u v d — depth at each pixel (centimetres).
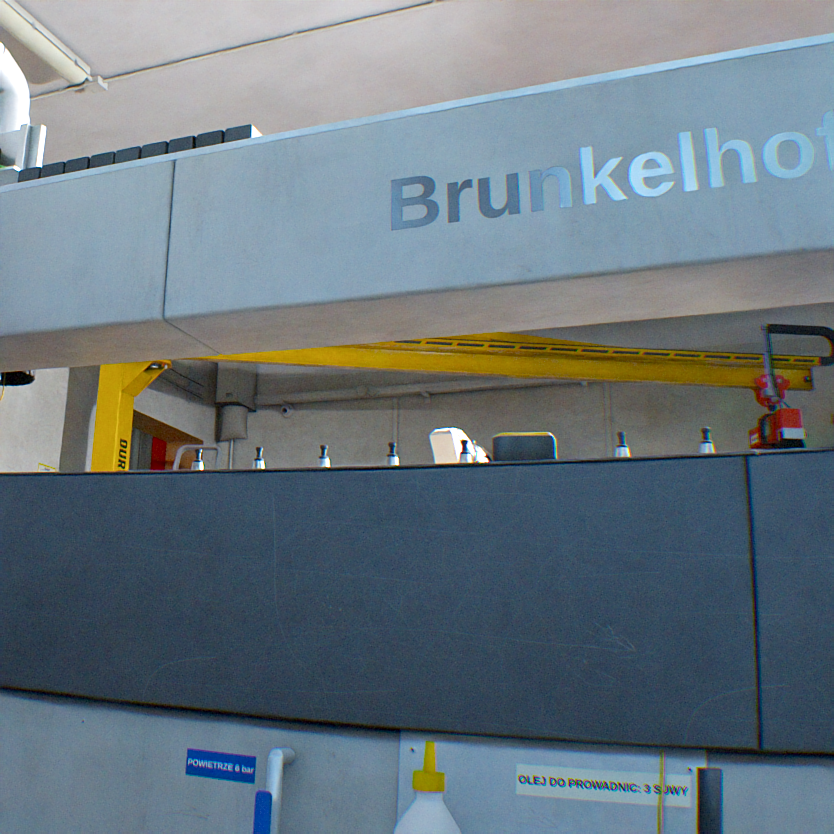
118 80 529.0
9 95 259.3
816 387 697.6
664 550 104.4
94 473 145.5
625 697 101.8
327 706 118.0
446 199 144.7
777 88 124.7
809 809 91.0
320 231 153.8
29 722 140.5
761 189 122.2
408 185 148.6
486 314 147.6
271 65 501.8
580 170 135.6
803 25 421.5
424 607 115.9
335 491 126.2
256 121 553.7
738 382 657.6
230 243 161.5
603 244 130.9
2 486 153.2
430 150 148.4
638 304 138.3
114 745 132.8
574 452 776.2
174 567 134.3
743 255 121.2
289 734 121.4
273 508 129.7
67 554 143.5
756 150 123.9
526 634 109.1
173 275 165.3
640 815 98.7
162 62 509.3
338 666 118.9
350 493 125.1
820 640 93.8
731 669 97.3
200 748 126.6
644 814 98.5
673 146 129.8
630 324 775.2
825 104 120.9
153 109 552.8
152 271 167.7
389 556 120.0
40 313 177.2
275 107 538.2
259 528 129.9
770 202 121.2
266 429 921.6
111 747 132.9
